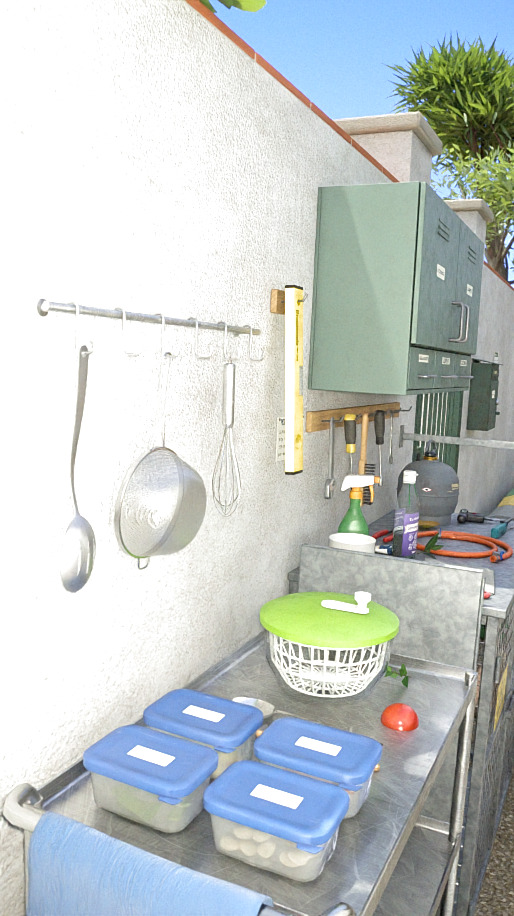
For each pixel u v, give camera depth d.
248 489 1.538
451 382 2.128
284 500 1.717
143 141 1.095
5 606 0.928
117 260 1.068
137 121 1.077
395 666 1.477
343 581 1.675
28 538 0.956
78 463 1.033
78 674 1.077
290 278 1.629
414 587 1.609
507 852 2.145
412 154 2.432
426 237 1.653
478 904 1.922
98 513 1.086
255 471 1.560
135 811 0.943
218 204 1.314
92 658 1.104
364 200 1.674
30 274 0.913
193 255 1.255
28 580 0.963
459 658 1.576
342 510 2.110
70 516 1.028
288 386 1.544
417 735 1.199
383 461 2.450
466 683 1.398
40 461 0.963
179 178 1.193
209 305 1.321
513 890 1.979
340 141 1.827
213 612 1.447
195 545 1.358
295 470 1.564
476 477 4.293
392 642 1.635
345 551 1.669
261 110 1.428
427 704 1.313
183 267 1.231
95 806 0.965
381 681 1.404
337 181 1.833
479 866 1.914
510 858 2.117
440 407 3.287
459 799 1.423
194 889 0.739
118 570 1.145
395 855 0.874
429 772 1.042
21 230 0.891
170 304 1.206
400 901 1.268
